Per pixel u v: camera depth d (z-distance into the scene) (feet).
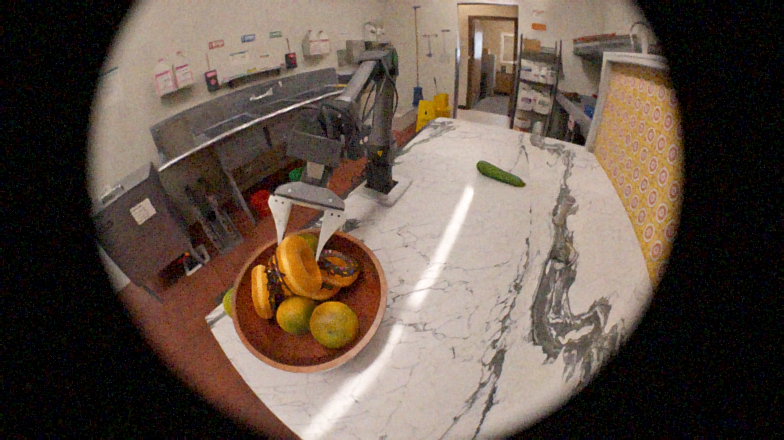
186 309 2.739
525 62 7.231
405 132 11.140
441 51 9.908
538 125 7.979
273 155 7.258
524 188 2.107
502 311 1.020
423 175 2.511
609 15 3.929
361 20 9.199
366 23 9.168
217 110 4.920
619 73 1.700
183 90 3.915
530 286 1.122
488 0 7.281
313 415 0.525
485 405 0.522
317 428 0.455
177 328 2.225
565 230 1.475
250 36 5.159
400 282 1.333
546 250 1.352
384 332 1.016
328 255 1.209
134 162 2.966
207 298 3.179
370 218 1.931
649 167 1.071
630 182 1.422
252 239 5.006
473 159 2.769
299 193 1.026
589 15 4.814
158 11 2.358
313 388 0.677
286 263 0.725
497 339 0.864
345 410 0.576
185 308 2.751
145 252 2.411
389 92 1.920
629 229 1.195
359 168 8.141
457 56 9.584
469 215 1.857
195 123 4.401
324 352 0.805
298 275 0.728
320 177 1.060
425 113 9.521
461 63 13.138
